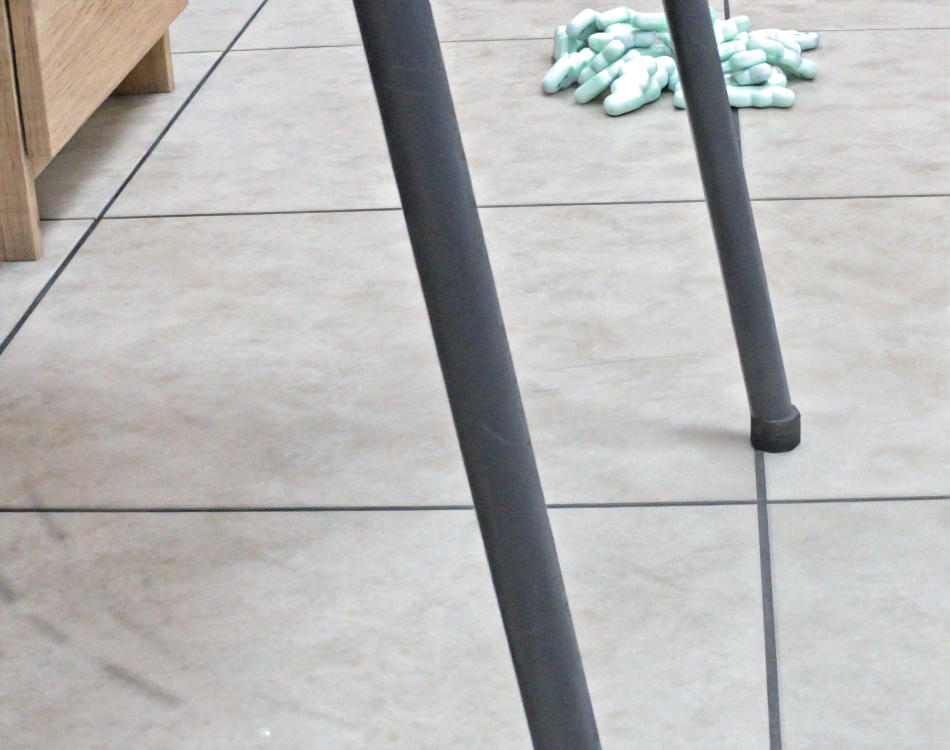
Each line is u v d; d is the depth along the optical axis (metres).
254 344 1.261
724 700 0.869
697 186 1.484
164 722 0.876
